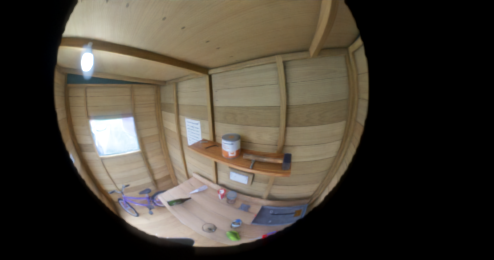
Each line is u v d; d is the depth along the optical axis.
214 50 0.458
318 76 0.326
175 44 0.387
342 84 0.207
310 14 0.144
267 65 0.517
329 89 0.277
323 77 0.304
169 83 1.132
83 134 0.402
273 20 0.228
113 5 0.114
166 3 0.179
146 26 0.248
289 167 0.263
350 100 0.142
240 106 0.628
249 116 0.587
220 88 0.724
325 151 0.233
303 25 0.202
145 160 1.048
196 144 0.675
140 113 1.177
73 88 0.363
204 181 0.767
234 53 0.486
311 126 0.340
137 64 0.562
